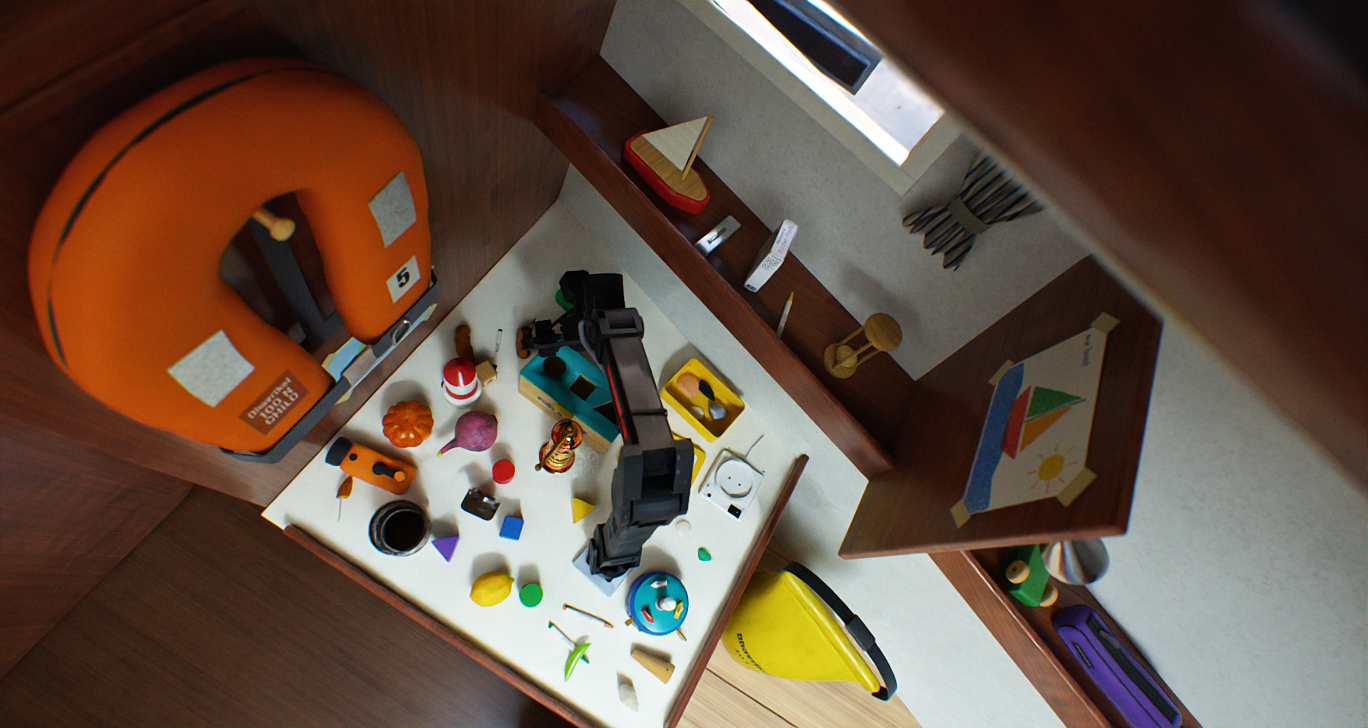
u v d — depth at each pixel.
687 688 0.994
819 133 0.845
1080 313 0.657
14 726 1.277
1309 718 0.767
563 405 1.022
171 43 0.369
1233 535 0.741
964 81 0.163
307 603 1.512
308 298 0.649
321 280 0.692
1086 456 0.518
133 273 0.360
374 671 1.501
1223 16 0.115
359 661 1.499
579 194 1.256
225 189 0.380
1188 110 0.128
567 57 0.906
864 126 0.816
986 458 0.645
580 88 0.970
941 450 0.742
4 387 0.422
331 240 0.555
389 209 0.562
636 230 0.926
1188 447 0.734
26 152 0.344
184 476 0.687
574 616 1.010
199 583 1.464
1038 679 0.825
